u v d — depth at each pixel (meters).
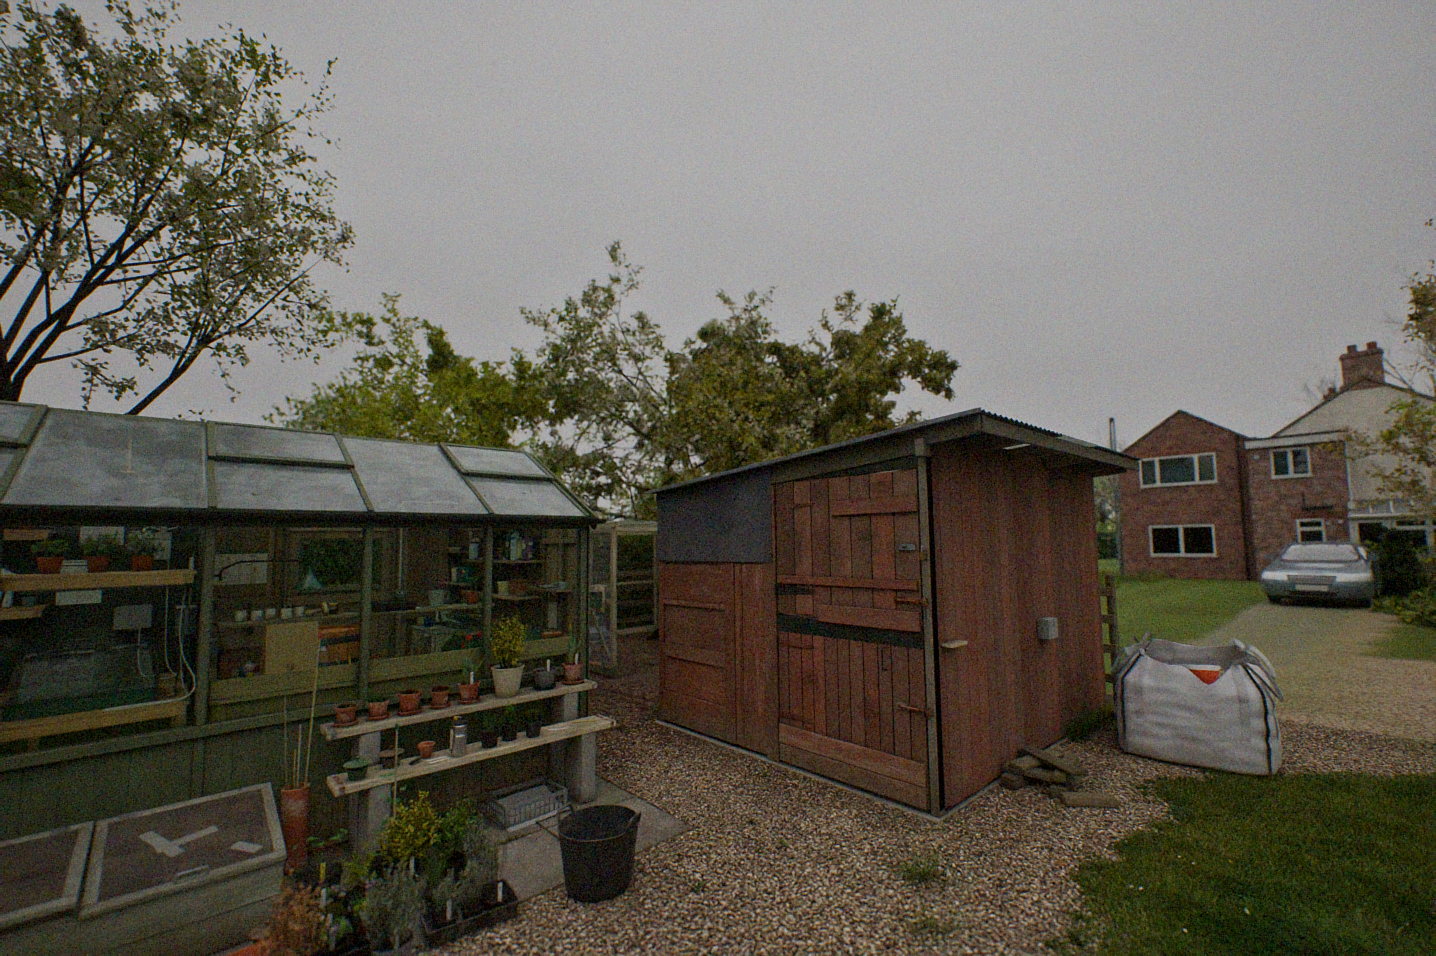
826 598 4.301
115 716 2.901
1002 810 3.712
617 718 5.798
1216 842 3.265
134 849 2.584
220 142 6.309
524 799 3.820
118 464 4.297
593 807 3.165
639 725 5.592
